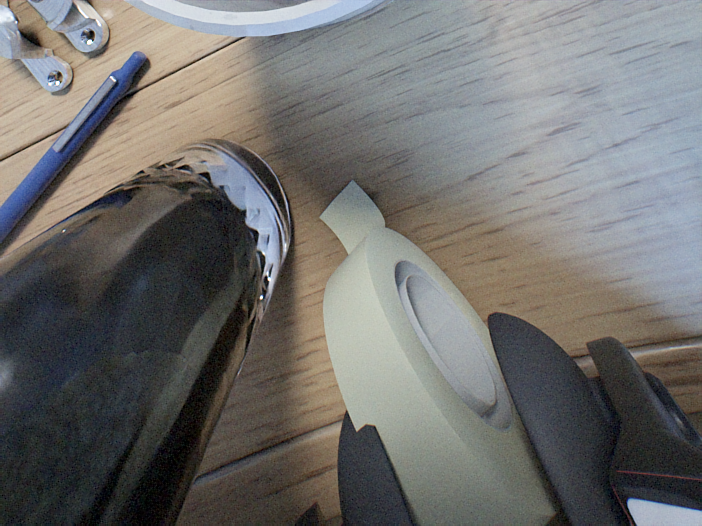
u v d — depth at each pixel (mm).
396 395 96
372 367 100
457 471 91
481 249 141
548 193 137
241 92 164
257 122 162
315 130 156
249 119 162
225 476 160
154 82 177
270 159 160
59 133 183
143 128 173
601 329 134
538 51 139
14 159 187
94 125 172
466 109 143
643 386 86
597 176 134
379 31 151
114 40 178
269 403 157
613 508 82
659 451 73
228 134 164
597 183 134
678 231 130
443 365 105
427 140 146
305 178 156
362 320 106
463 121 144
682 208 130
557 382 93
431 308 130
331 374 152
